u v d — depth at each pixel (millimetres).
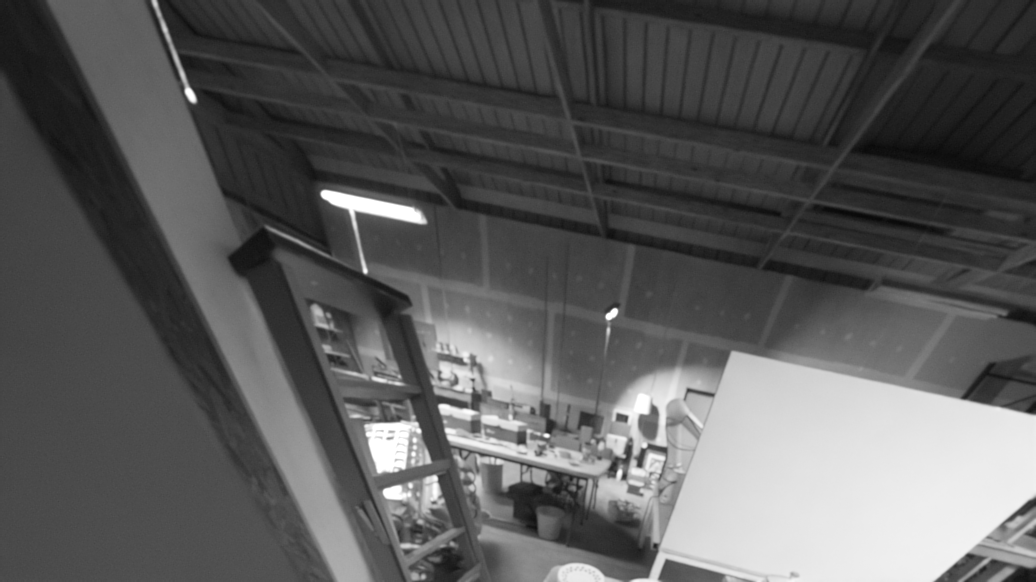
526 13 2377
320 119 3560
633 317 4282
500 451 2085
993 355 3809
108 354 144
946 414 814
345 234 4368
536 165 3474
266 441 697
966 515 946
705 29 2192
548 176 3070
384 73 2348
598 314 4339
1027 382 3825
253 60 2439
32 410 130
